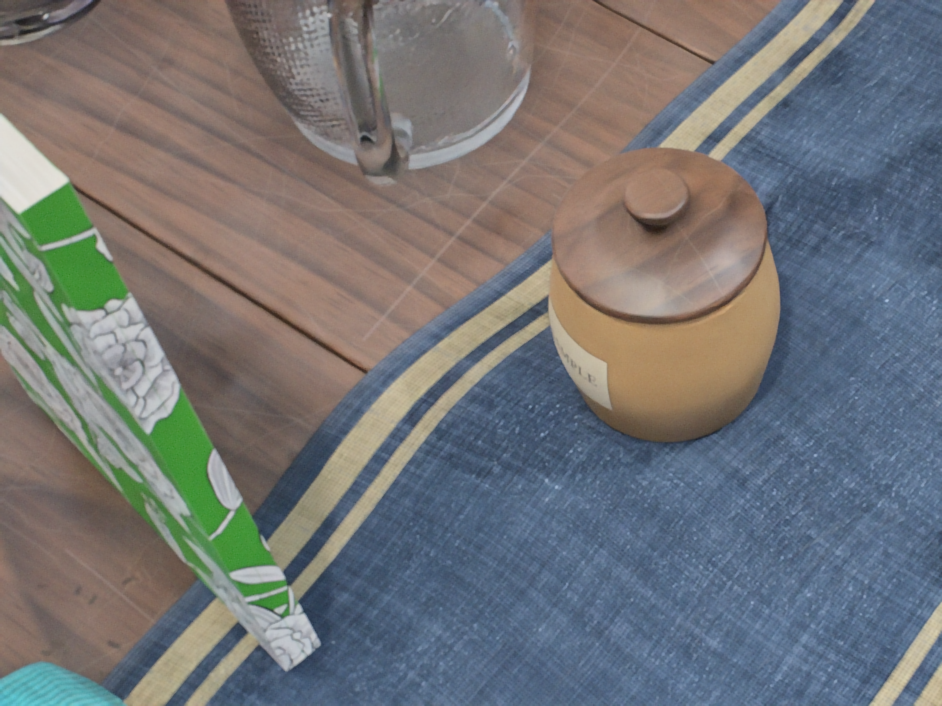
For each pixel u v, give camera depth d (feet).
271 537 2.055
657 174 1.929
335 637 1.995
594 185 1.984
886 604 2.018
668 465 2.108
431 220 2.289
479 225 2.285
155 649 1.985
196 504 1.690
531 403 2.149
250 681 1.967
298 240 2.272
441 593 2.023
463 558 2.045
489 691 1.964
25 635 1.998
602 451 2.117
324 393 2.158
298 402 2.152
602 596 2.022
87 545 2.054
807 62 2.419
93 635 1.998
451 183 2.319
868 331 2.204
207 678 1.968
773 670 1.978
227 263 2.254
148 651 1.984
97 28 2.449
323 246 2.268
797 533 2.064
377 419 2.135
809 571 2.039
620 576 2.035
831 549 2.054
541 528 2.065
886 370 2.176
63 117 2.371
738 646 1.993
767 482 2.097
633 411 2.041
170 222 2.285
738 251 1.944
